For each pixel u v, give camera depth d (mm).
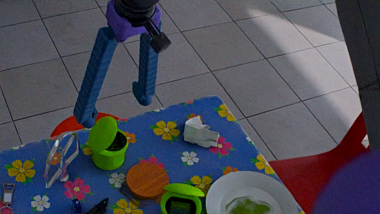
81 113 1111
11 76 2576
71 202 1264
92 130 1310
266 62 2919
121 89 2624
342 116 2721
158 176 1340
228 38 3012
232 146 1458
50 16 2928
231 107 2648
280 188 1361
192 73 2774
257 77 2825
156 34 909
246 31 3081
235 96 2704
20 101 2475
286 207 1330
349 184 150
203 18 3105
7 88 2519
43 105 2480
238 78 2798
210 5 3204
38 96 2514
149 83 1152
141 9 883
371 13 447
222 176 1356
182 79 2733
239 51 2949
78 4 3035
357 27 465
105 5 3061
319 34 3173
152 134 1446
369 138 496
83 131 1418
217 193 1329
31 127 2381
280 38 3085
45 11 2952
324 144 2570
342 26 485
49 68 2651
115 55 2783
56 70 2648
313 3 3393
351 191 146
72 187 1294
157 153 1405
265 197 1350
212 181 1369
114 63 2742
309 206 1757
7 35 2775
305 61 2977
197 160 1408
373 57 461
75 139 1396
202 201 1323
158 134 1449
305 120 2662
